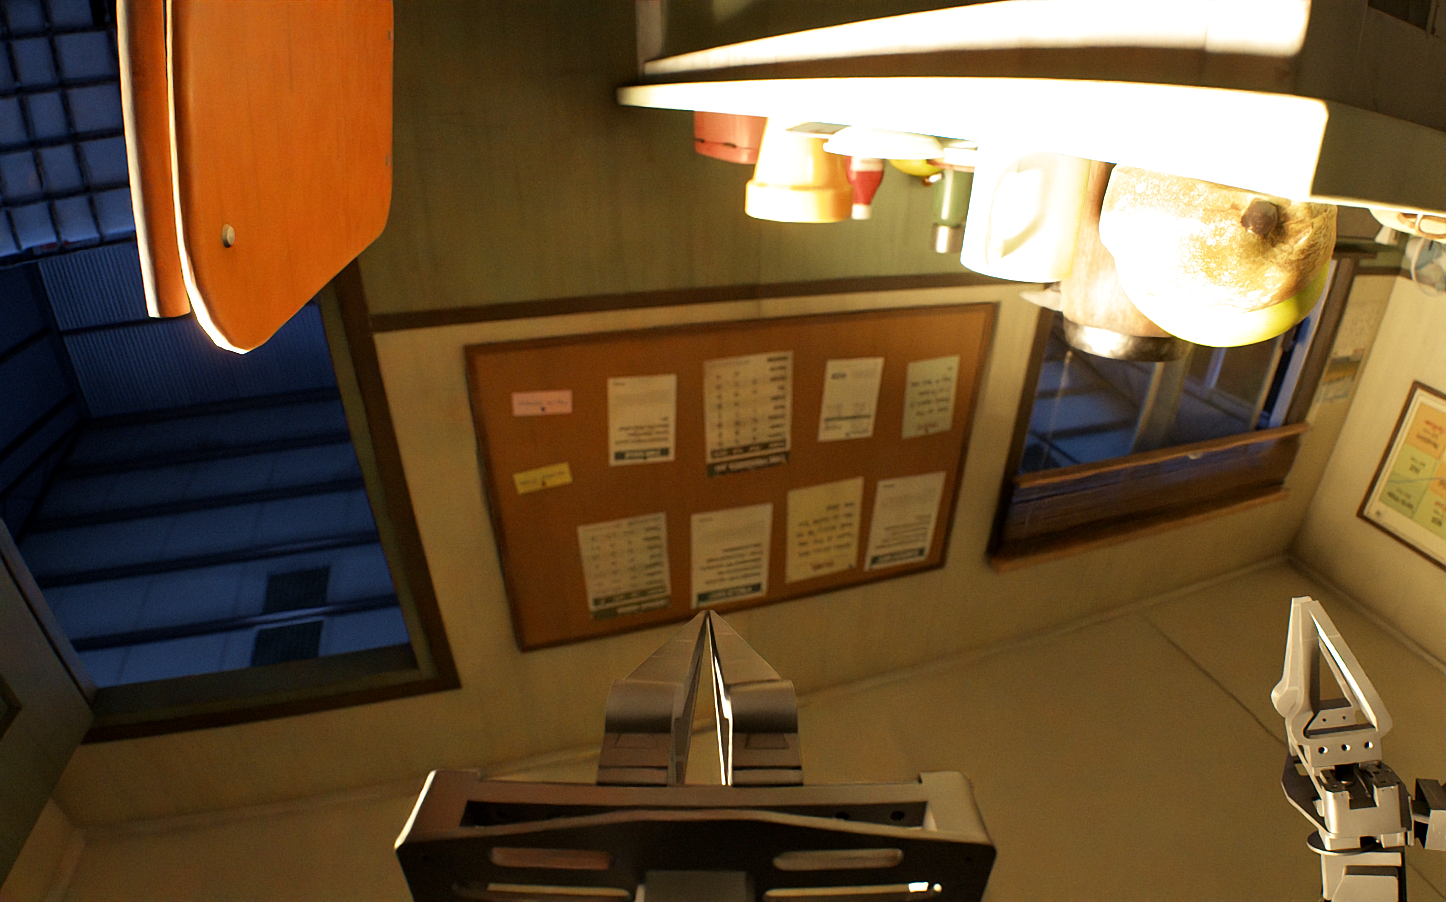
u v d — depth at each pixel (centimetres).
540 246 130.4
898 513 189.4
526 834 15.4
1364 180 16.9
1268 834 166.6
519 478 150.0
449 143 117.1
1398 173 17.3
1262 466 231.3
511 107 117.5
